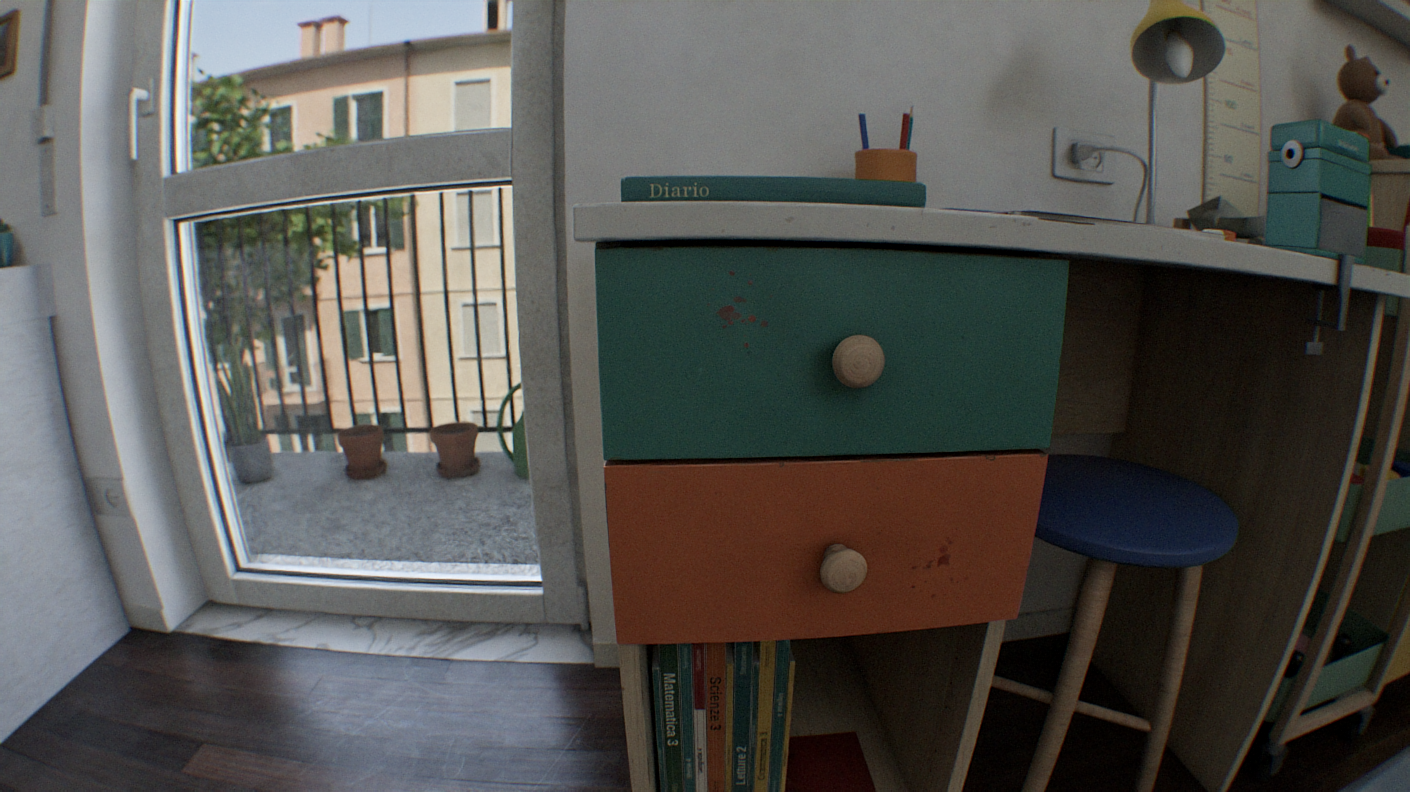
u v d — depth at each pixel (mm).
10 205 731
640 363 408
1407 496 538
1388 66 798
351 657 987
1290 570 568
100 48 717
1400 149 753
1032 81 810
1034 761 619
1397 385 474
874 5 774
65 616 781
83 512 859
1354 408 485
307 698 866
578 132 803
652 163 821
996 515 454
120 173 836
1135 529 555
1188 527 549
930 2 775
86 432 860
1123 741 774
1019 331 417
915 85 808
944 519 452
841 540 451
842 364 384
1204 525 551
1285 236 433
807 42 786
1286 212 427
